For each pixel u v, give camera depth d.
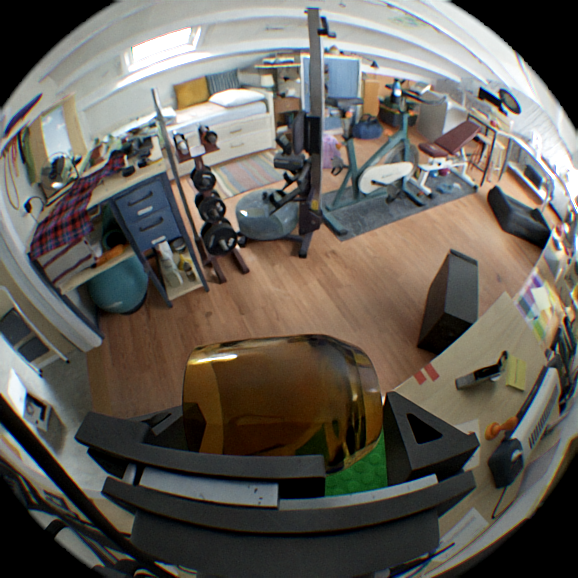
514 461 0.227
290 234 1.838
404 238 1.906
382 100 3.516
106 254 1.159
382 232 1.947
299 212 1.713
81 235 0.897
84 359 1.425
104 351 1.464
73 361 1.412
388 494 0.052
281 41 2.089
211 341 1.497
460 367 0.438
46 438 1.015
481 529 0.146
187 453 0.064
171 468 0.058
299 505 0.054
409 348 1.404
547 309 0.646
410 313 1.534
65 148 1.415
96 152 1.358
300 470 0.058
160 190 1.034
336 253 1.835
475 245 1.860
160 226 1.169
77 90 1.208
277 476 0.056
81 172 1.445
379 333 1.474
